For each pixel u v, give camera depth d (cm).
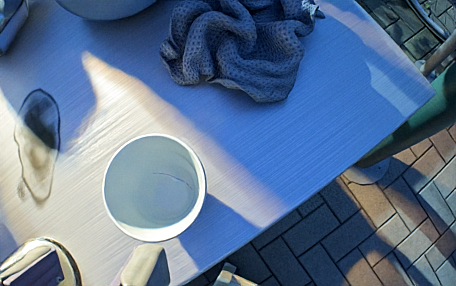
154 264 10.4
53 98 31.2
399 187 107.4
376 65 28.7
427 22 120.5
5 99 32.0
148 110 29.8
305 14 27.8
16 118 31.2
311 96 28.6
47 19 33.9
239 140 28.3
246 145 28.1
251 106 28.9
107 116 30.1
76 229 27.9
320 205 109.5
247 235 26.4
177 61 30.0
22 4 30.2
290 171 27.3
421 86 27.8
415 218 104.2
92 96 30.7
